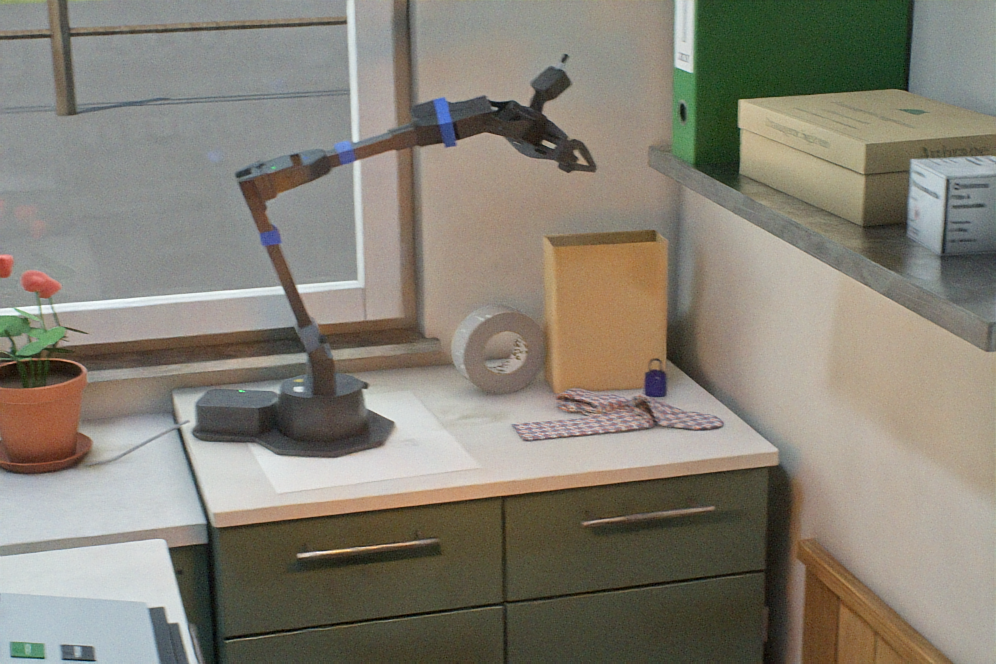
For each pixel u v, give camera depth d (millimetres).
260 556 2546
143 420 2966
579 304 2909
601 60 3026
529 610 2684
